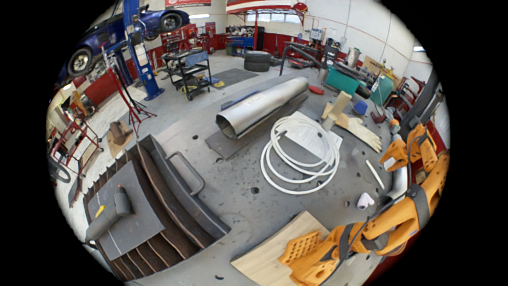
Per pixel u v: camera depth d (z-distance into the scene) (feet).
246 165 0.849
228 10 8.966
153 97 6.703
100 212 0.228
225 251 0.463
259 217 0.621
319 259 0.256
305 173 0.810
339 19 5.048
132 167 0.528
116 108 6.454
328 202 0.656
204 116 1.161
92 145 3.300
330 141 0.989
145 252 0.250
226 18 13.076
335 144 0.958
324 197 0.683
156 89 6.899
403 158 0.372
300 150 0.937
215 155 0.892
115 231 0.232
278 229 0.566
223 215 0.623
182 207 0.596
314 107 1.332
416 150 0.255
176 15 4.609
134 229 0.297
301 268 0.255
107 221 0.211
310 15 6.798
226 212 0.636
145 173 0.733
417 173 1.465
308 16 7.076
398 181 0.533
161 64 12.856
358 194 0.657
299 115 1.209
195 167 0.821
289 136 1.022
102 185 0.419
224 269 0.367
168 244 0.393
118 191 0.343
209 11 10.112
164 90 7.343
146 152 0.755
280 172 0.818
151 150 0.858
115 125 4.365
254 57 7.911
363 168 0.806
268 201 0.689
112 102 7.422
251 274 0.320
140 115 5.557
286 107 1.246
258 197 0.706
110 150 3.833
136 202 0.402
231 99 1.352
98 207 0.275
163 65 12.809
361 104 1.175
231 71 9.082
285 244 0.456
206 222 0.573
